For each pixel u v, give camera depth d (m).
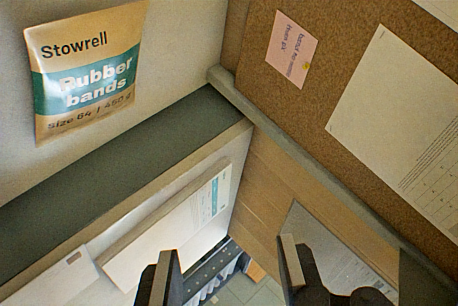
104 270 0.668
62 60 0.442
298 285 0.154
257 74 0.684
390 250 0.749
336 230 0.832
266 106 0.714
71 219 0.604
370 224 0.679
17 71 0.441
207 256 2.931
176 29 0.616
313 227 0.882
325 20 0.532
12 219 0.577
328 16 0.526
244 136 0.808
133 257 0.717
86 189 0.638
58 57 0.436
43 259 0.559
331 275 0.945
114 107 0.570
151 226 0.692
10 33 0.405
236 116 0.804
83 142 0.615
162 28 0.590
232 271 2.779
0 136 0.478
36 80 0.441
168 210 0.714
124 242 0.666
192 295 2.234
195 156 0.727
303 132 0.684
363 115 0.575
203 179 0.759
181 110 0.777
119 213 0.630
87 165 0.661
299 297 0.146
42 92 0.454
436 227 0.596
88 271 0.649
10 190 0.551
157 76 0.655
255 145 0.863
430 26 0.443
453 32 0.429
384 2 0.464
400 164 0.577
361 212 0.678
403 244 0.651
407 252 0.654
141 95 0.655
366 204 0.676
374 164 0.612
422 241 0.633
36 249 0.564
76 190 0.632
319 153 0.686
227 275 2.794
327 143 0.659
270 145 0.825
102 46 0.474
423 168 0.553
